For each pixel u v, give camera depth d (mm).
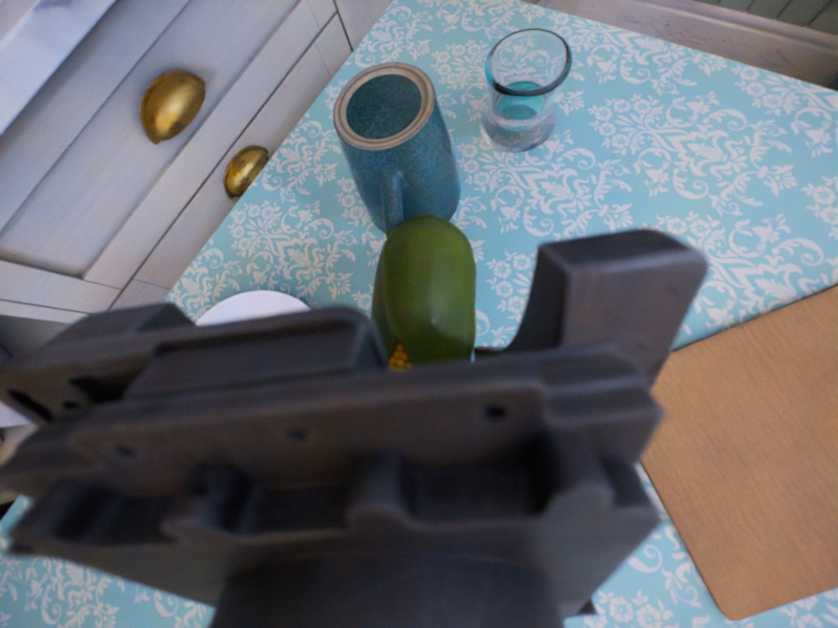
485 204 247
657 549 178
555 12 277
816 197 204
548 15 277
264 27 400
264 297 249
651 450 186
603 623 174
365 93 175
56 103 282
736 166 218
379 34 310
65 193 324
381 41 307
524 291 225
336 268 258
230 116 416
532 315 56
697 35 1046
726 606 163
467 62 282
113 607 228
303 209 278
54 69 252
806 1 853
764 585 162
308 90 493
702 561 170
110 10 279
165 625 218
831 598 159
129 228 385
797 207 205
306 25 436
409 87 170
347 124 173
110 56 295
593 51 260
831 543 160
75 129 301
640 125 238
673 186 223
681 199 220
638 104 242
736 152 220
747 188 213
